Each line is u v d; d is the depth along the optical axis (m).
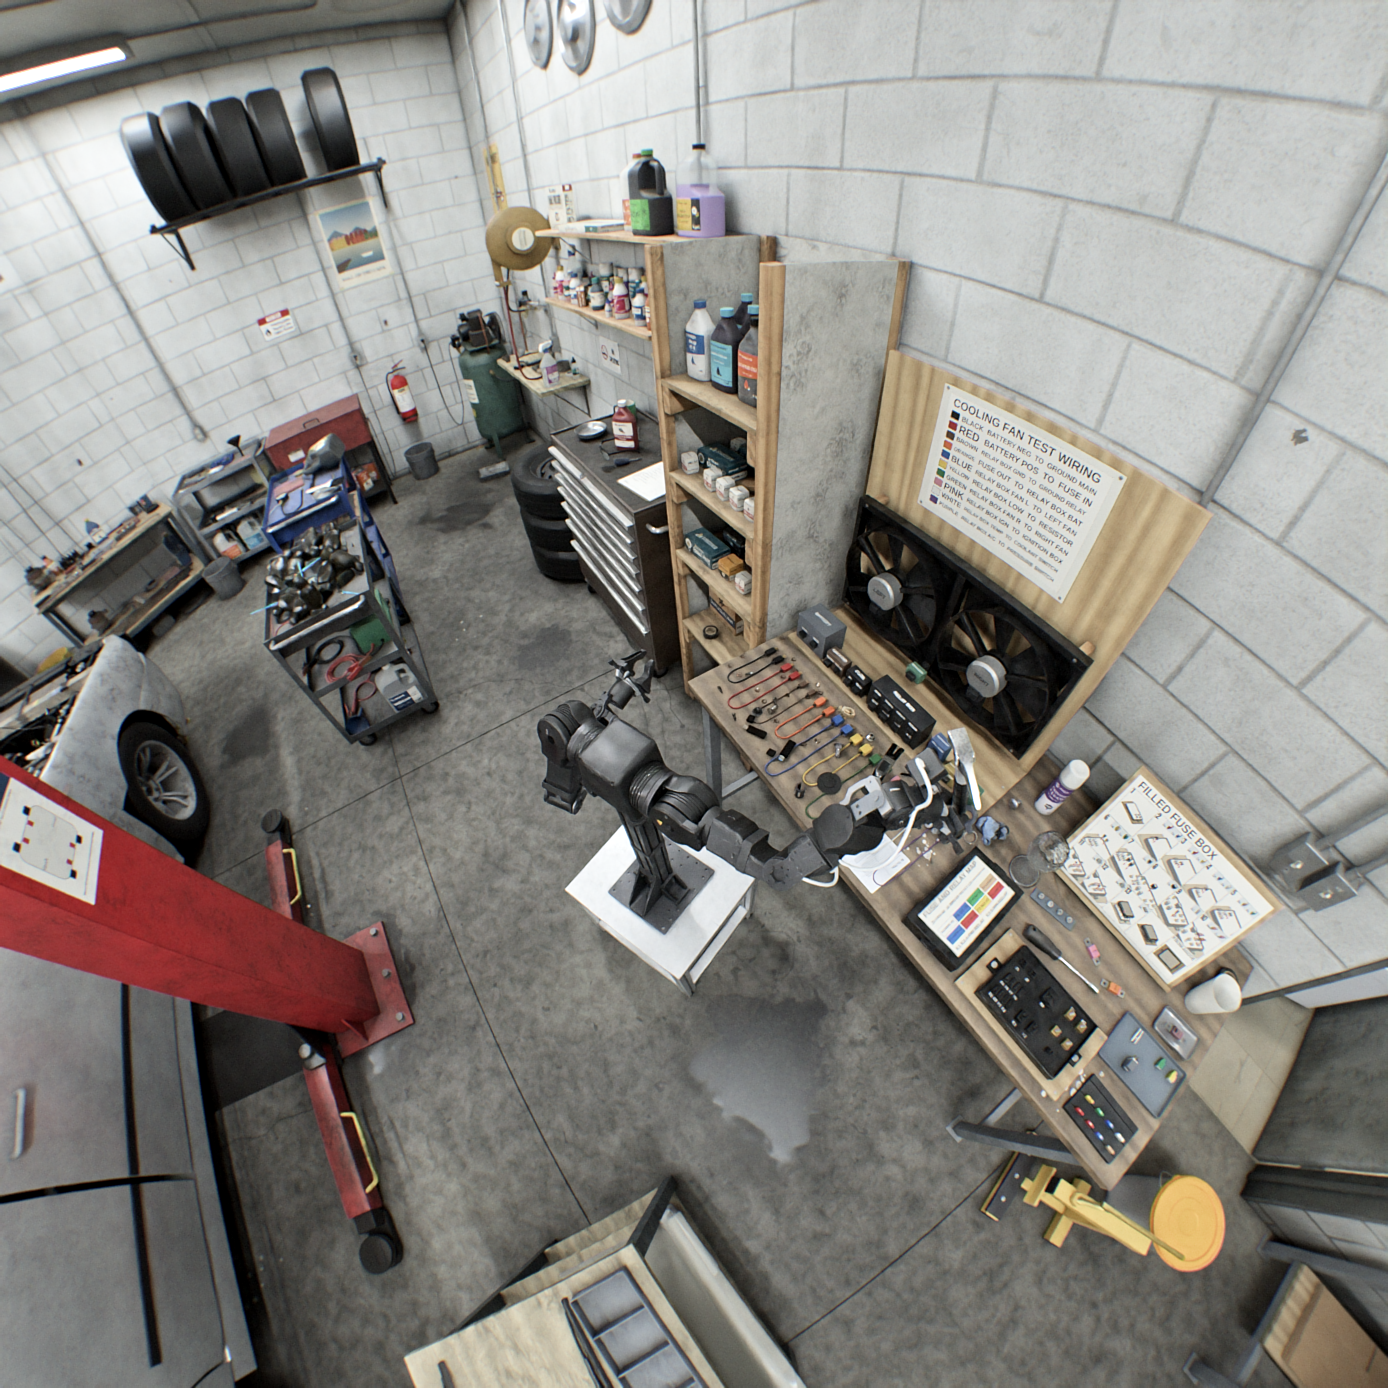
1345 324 0.432
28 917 0.590
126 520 2.785
